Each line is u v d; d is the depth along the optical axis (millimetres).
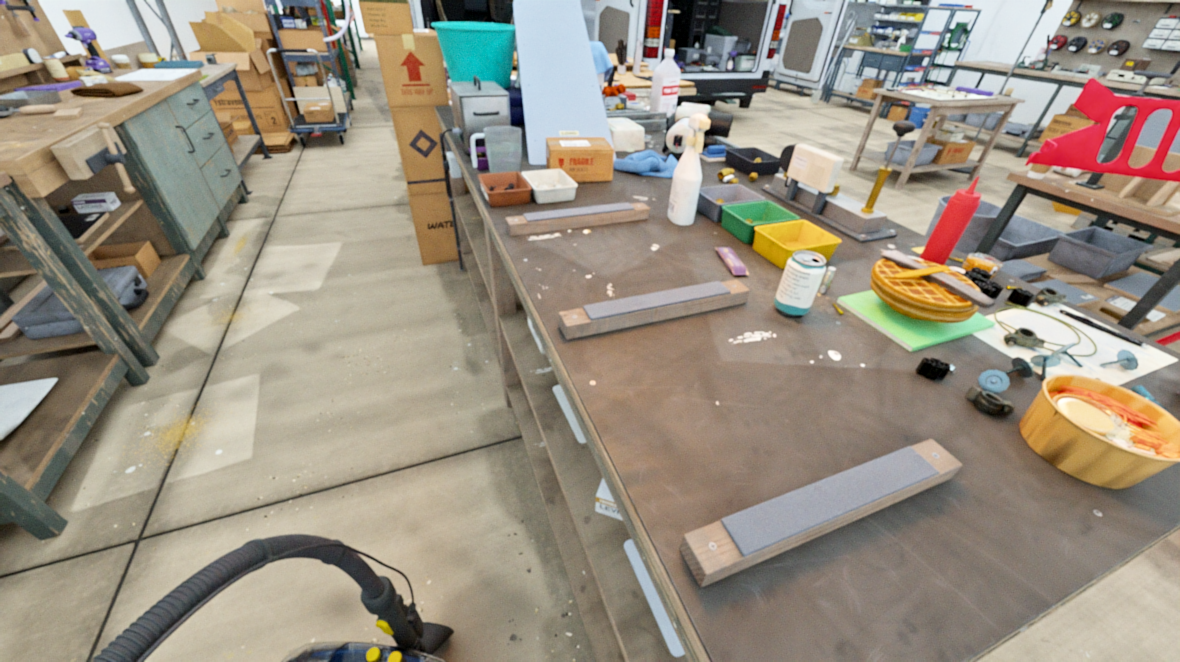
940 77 7053
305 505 1477
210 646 1155
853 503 495
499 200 1209
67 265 1649
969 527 517
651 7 5302
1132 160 1970
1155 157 1455
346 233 3086
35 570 1281
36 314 1784
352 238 3029
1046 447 595
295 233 3054
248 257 2767
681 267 989
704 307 845
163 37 4708
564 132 1619
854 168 4730
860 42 7277
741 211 1173
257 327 2217
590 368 710
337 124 4556
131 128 2113
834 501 497
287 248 2880
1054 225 3756
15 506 1255
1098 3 5093
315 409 1809
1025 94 6135
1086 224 3634
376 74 8535
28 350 1773
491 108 1509
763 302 887
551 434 1154
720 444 599
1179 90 4281
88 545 1344
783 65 5932
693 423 627
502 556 1371
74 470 1543
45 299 1863
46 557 1311
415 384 1946
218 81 3432
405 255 2869
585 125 1651
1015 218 3249
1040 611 446
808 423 636
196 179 2648
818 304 890
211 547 1355
